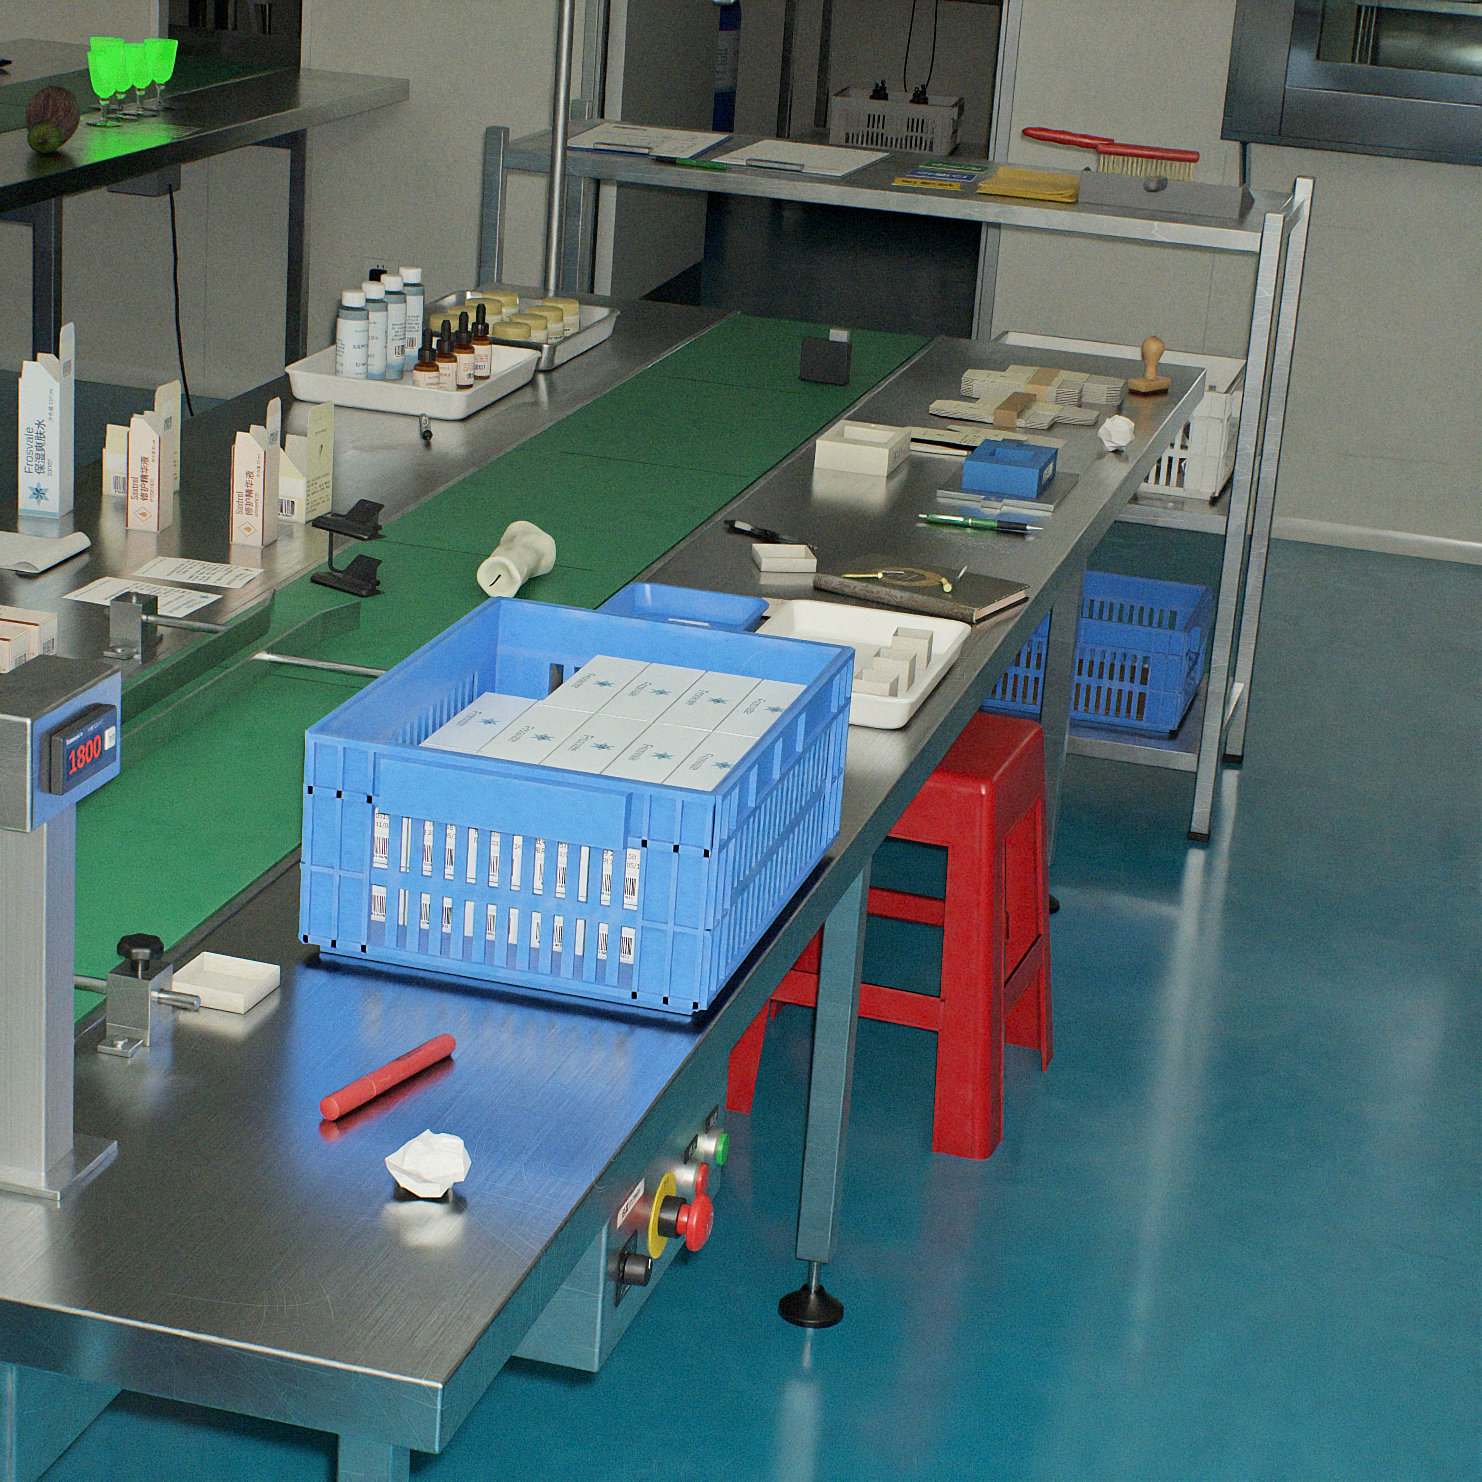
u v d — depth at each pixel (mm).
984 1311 3577
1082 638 5151
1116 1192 3887
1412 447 6946
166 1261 1916
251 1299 1879
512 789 2280
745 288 9462
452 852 2382
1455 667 6167
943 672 3137
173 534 3465
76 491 3609
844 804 2783
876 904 4277
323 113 6846
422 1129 2112
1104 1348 3516
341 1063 2201
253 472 3418
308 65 7355
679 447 4013
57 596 3213
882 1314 3554
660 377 4403
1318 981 4583
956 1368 3451
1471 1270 3757
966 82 11532
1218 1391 3444
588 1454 3233
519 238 7343
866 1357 3460
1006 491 3875
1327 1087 4230
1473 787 5475
